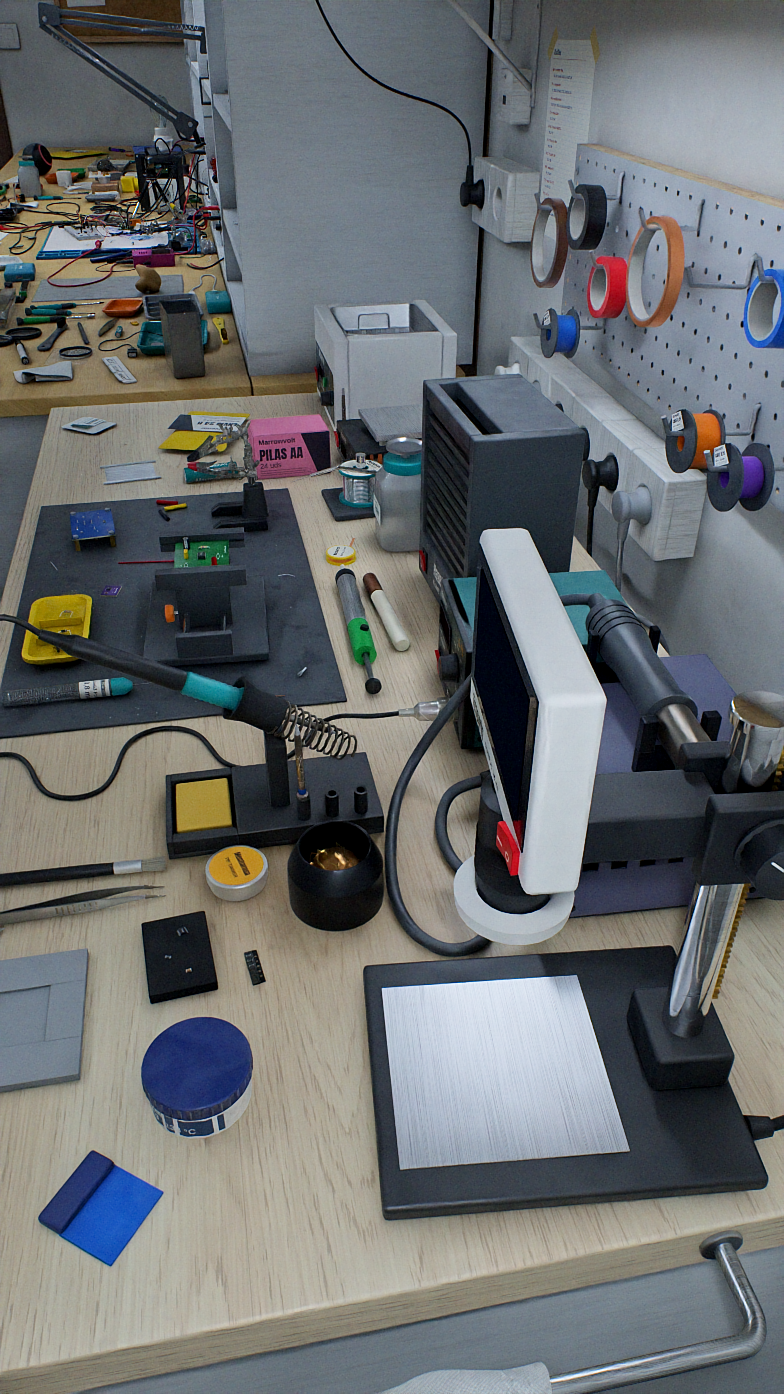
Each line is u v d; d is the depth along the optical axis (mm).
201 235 2566
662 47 936
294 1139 518
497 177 1319
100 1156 503
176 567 910
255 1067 553
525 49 1286
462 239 1541
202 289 2087
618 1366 440
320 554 1073
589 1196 481
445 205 1509
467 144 1468
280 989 597
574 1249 472
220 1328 444
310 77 1384
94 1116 528
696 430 779
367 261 1532
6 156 4241
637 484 992
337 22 1354
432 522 971
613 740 635
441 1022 560
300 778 675
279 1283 459
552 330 1058
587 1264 476
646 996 544
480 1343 549
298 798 684
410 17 1367
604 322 1073
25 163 3053
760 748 415
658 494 949
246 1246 473
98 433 1378
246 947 623
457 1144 500
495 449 803
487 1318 533
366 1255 469
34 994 588
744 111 814
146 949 612
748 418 816
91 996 592
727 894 462
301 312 1556
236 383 1563
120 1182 497
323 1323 459
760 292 711
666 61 931
